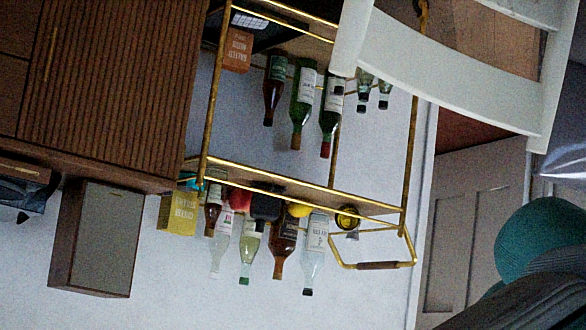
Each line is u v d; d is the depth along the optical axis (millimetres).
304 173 3358
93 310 2893
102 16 2485
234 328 3147
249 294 3191
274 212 2789
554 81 1210
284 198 2744
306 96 3176
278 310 3244
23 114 2341
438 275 4836
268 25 2949
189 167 2757
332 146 3434
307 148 3376
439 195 4959
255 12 2755
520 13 1188
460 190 4804
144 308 2985
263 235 3244
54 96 2391
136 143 2500
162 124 2549
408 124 3634
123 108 2490
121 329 2935
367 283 3455
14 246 2781
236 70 3028
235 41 3009
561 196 4286
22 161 2378
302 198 2962
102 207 2566
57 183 2544
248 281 3021
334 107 3227
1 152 2401
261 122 3286
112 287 2552
